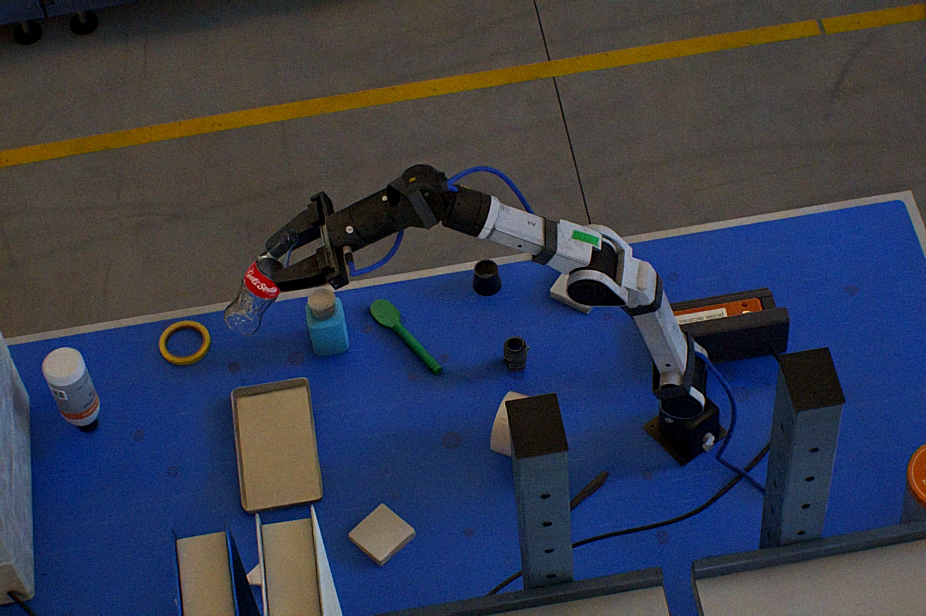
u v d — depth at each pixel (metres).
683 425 2.758
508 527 2.766
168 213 4.286
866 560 1.898
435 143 4.347
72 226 4.286
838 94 4.342
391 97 4.440
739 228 3.056
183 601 1.606
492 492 2.803
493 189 4.254
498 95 4.419
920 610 1.861
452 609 1.881
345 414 2.904
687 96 4.373
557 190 4.238
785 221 3.057
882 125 4.277
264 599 1.593
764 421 2.838
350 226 2.483
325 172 4.321
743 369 2.896
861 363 2.885
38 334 3.042
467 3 4.604
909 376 2.865
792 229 3.047
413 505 2.800
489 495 2.800
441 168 4.302
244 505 2.805
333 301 2.896
